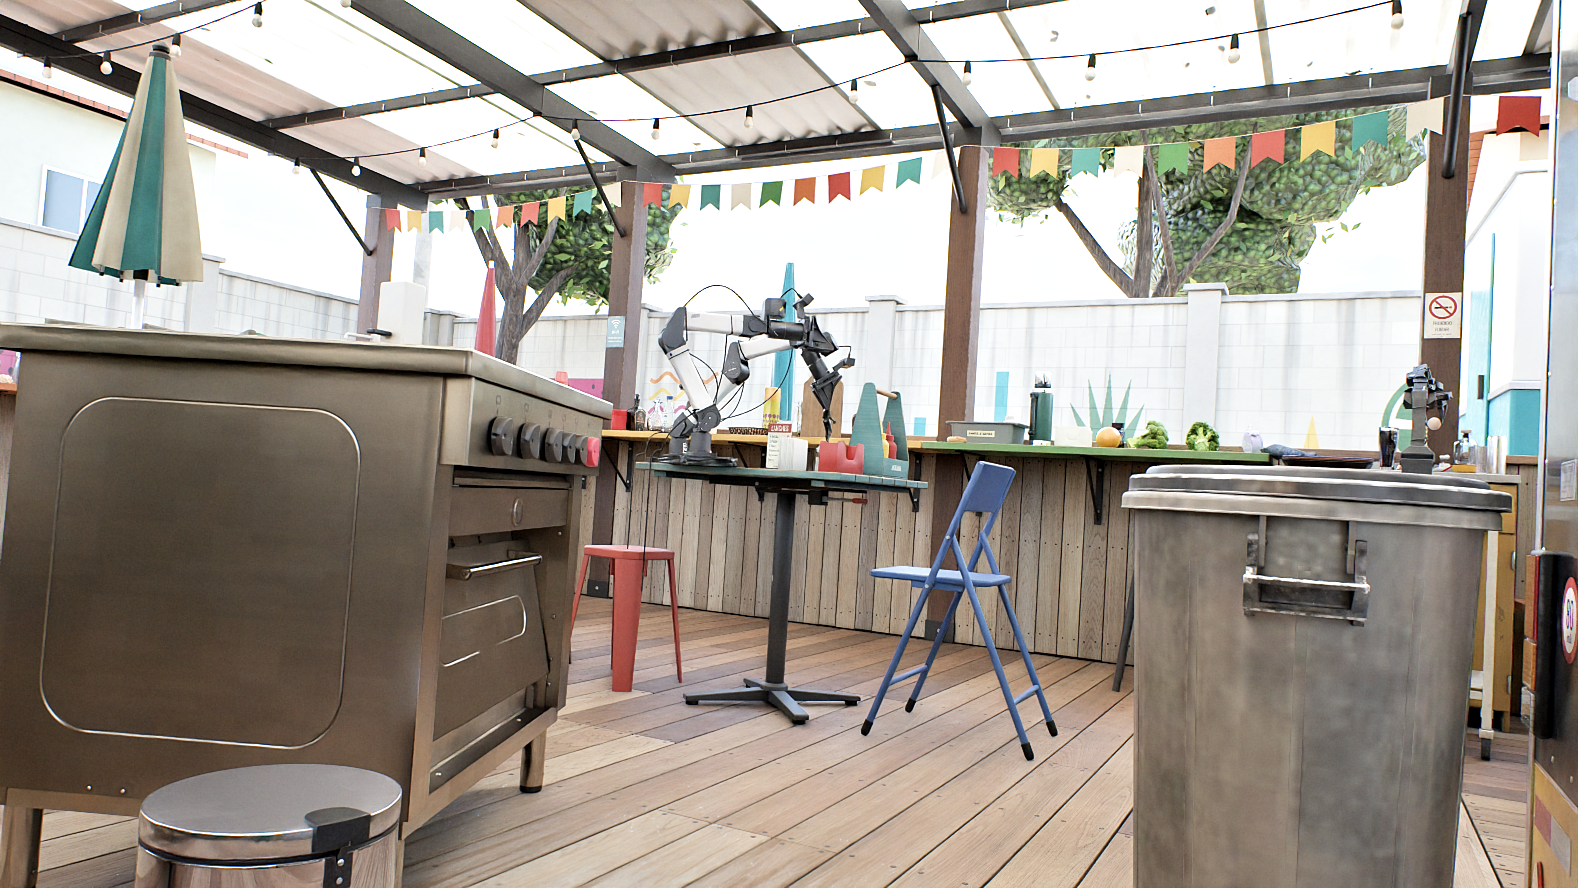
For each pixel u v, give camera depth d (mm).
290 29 5255
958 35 4740
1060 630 4813
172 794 1145
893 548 5223
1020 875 1922
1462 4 3903
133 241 4154
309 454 1514
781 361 8457
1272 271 12533
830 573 5375
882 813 2247
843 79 5275
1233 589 1475
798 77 5259
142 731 1510
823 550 5412
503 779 2317
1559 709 1605
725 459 3054
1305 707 1421
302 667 1500
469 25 5021
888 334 11163
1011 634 4917
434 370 1471
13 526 1537
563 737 2727
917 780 2530
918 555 5160
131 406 1534
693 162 6426
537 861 1838
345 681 1495
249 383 1524
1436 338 4186
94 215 4216
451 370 1469
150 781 1506
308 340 1485
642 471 5972
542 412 1861
